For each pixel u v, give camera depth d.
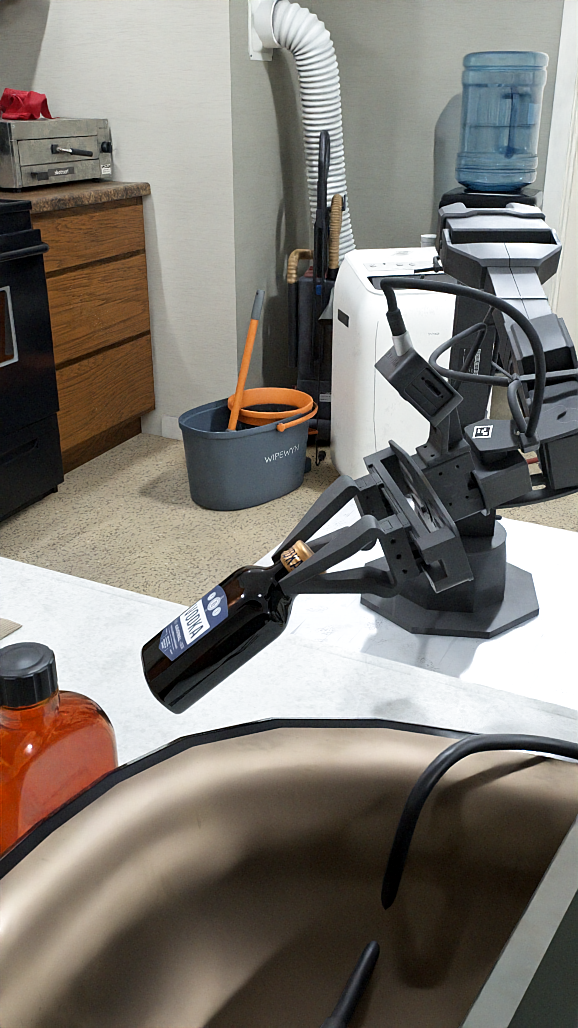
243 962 0.350
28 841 0.340
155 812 0.347
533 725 0.734
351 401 2.822
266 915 0.358
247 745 0.383
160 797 0.354
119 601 0.912
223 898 0.354
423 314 2.690
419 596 1.055
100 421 3.158
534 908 0.269
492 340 0.949
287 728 0.393
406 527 0.582
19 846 0.338
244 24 2.915
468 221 0.849
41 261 2.657
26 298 2.628
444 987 0.353
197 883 0.351
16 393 2.660
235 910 0.355
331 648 0.836
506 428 0.620
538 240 0.833
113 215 3.021
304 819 0.366
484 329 0.768
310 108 3.060
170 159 3.087
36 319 2.682
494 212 0.869
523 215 0.859
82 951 0.310
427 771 0.351
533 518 2.854
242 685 0.783
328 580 0.606
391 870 0.359
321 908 0.363
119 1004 0.317
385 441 2.823
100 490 3.051
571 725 0.734
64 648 0.835
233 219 3.073
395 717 0.744
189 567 2.558
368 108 3.361
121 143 3.142
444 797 0.360
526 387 0.644
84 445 3.133
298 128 3.385
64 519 2.844
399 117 3.327
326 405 3.338
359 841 0.368
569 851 0.289
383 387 2.749
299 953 0.357
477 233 0.829
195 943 0.344
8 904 0.308
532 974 0.249
